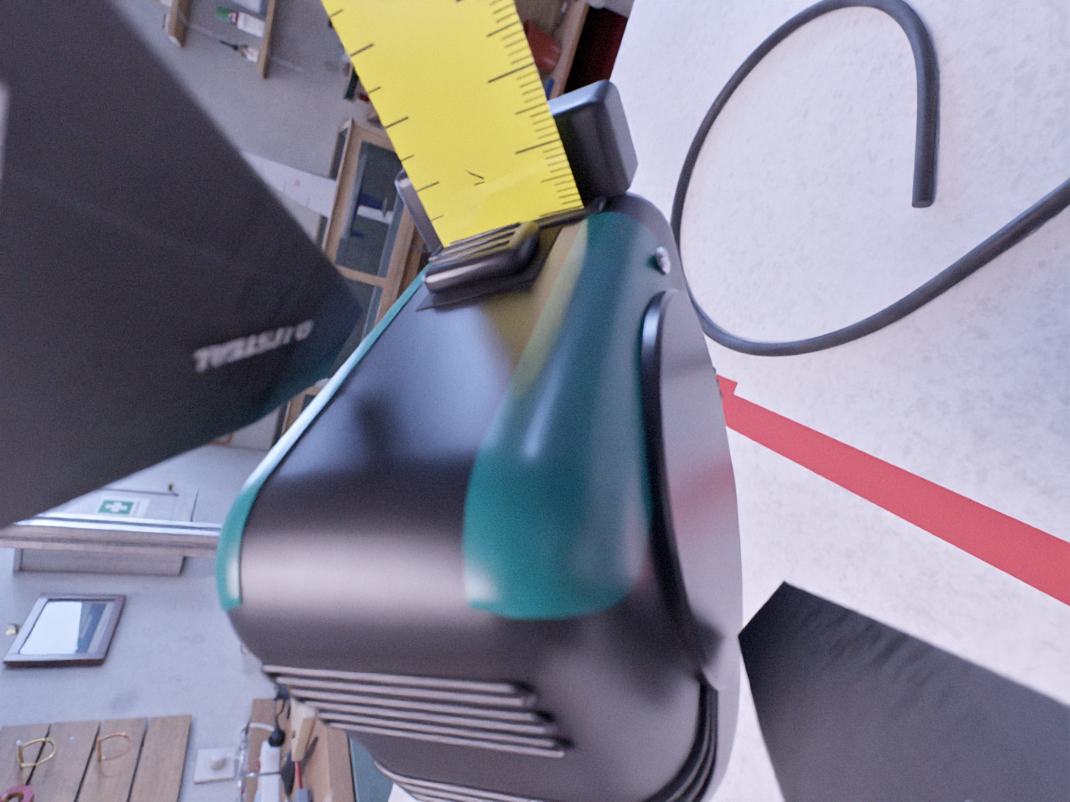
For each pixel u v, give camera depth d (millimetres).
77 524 417
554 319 63
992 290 211
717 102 359
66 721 1383
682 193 377
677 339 73
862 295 257
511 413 52
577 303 65
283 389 61
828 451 258
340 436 61
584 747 52
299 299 52
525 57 76
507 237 79
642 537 53
